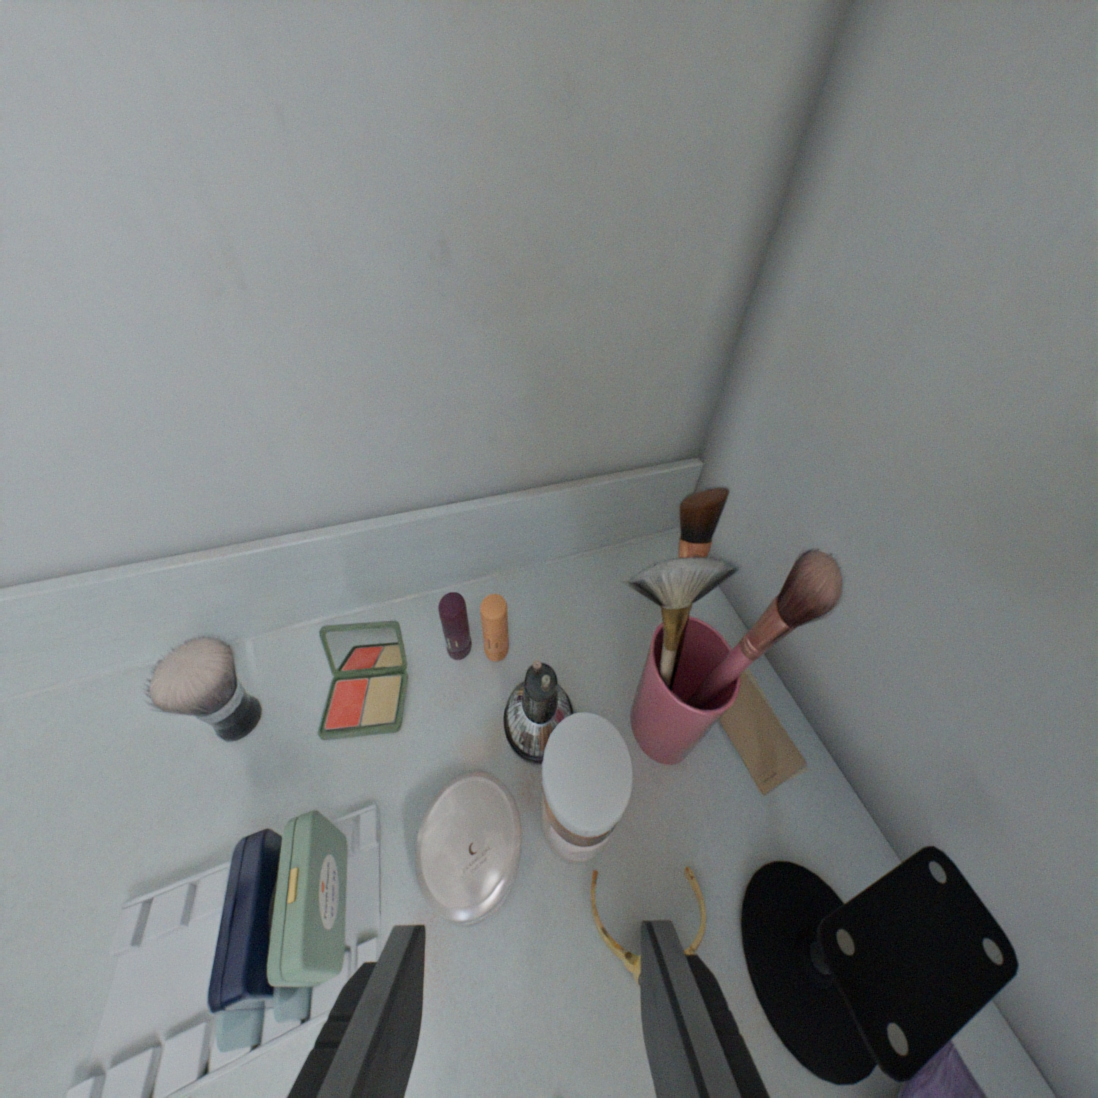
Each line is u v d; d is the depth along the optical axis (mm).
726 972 245
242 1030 205
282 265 220
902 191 230
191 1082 194
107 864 250
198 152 185
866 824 305
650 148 250
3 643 279
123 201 186
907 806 282
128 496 262
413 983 79
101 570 283
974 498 220
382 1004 68
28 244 183
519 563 428
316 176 204
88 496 254
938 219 217
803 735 345
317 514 319
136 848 257
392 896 253
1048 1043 226
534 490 382
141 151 179
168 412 242
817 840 295
